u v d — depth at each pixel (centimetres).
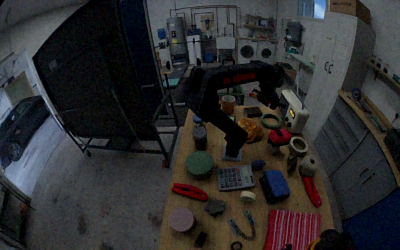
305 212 38.6
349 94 96.5
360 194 64.5
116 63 79.0
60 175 142.5
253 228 37.8
